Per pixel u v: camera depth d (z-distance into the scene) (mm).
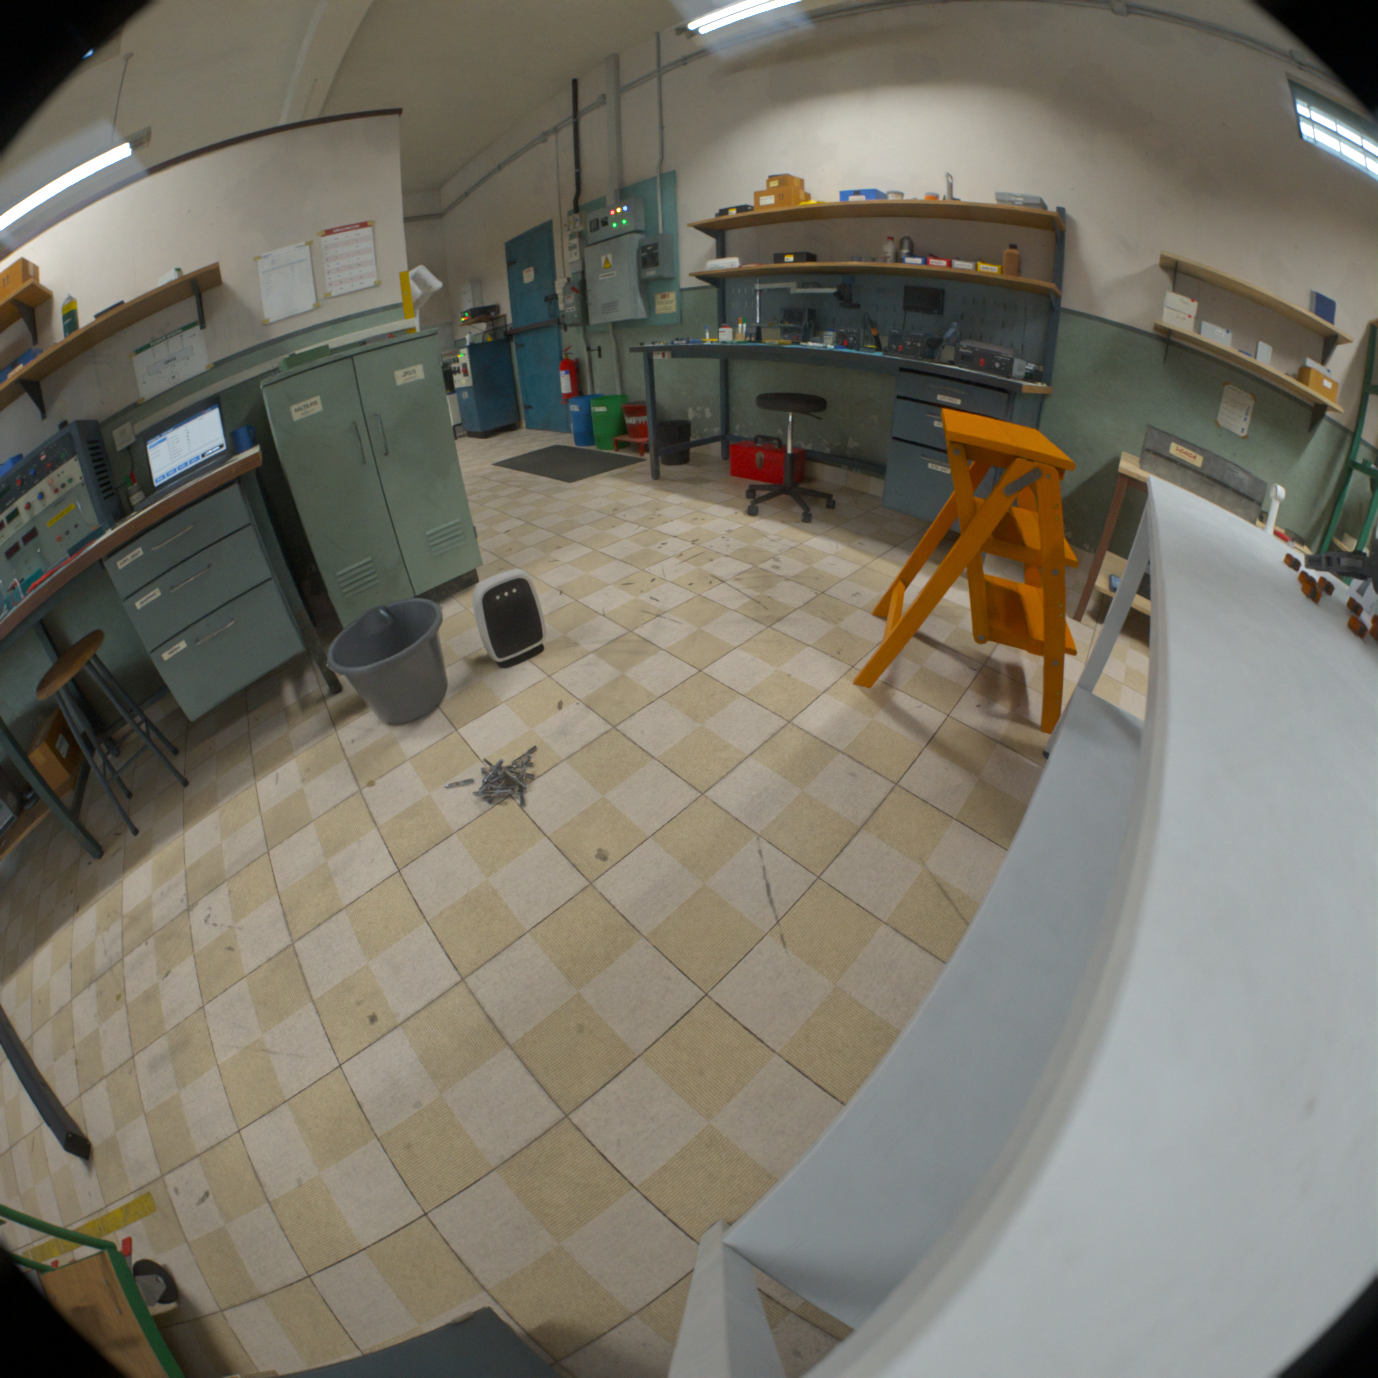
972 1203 90
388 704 1184
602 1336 303
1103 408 1508
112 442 781
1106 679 1332
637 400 3493
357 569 1456
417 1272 337
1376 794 111
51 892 629
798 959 788
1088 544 1875
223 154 459
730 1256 277
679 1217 467
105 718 1088
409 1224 401
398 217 1153
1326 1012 57
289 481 1144
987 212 1220
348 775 1119
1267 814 127
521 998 734
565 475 3040
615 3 949
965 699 1281
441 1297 312
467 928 830
